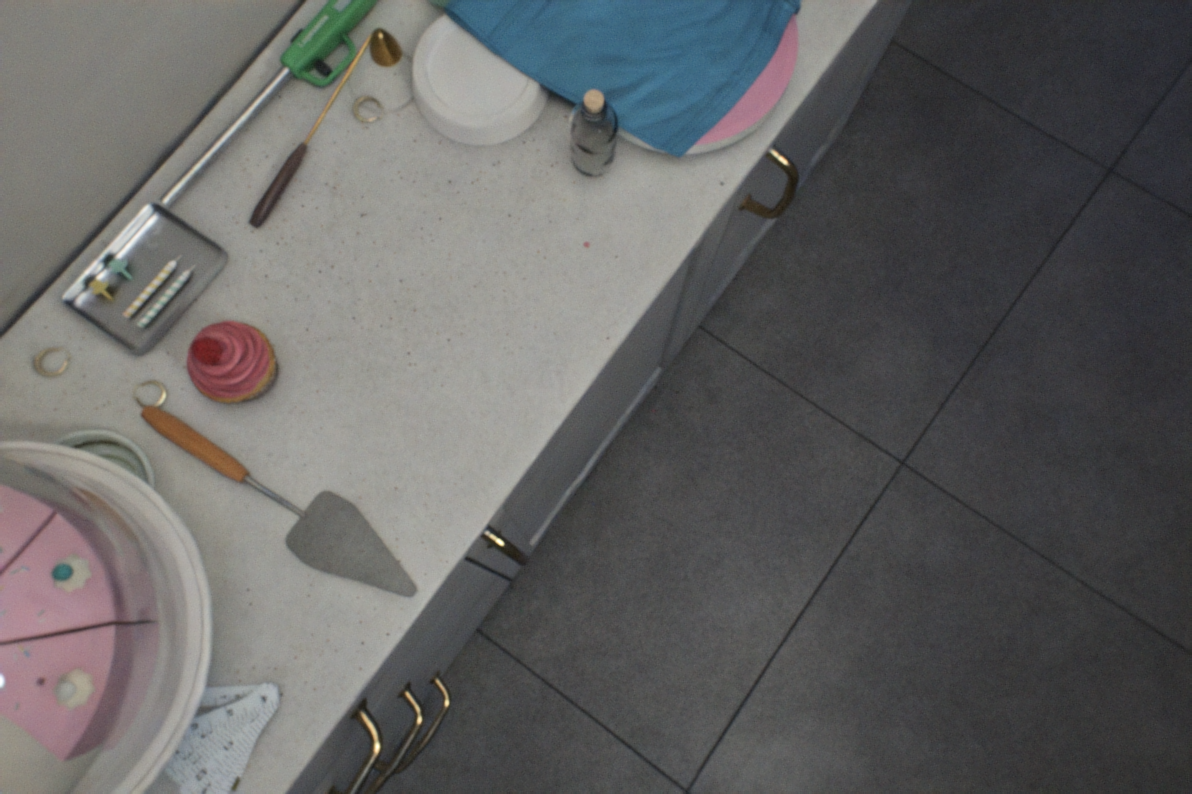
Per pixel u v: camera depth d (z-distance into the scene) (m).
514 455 0.831
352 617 0.803
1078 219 1.729
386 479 0.826
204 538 0.815
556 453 1.110
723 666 1.572
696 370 1.671
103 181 0.859
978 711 1.563
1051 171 1.746
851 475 1.636
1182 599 1.601
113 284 0.857
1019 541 1.619
